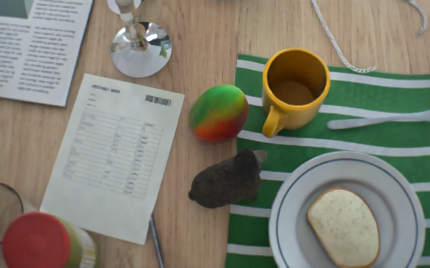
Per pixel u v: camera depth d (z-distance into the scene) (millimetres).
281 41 798
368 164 699
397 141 730
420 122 742
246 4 824
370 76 771
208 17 815
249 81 769
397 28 807
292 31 805
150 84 770
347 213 668
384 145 729
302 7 822
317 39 799
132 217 689
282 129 740
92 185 707
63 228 543
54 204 695
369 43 797
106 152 726
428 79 768
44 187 706
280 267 641
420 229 660
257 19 813
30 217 547
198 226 686
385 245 666
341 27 808
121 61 777
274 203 675
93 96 761
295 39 799
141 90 765
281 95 754
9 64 777
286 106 653
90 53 790
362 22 811
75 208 693
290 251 655
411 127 739
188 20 813
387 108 752
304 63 712
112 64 783
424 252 666
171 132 739
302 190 689
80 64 783
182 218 691
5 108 753
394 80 768
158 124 744
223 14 817
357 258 644
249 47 794
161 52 783
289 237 663
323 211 669
